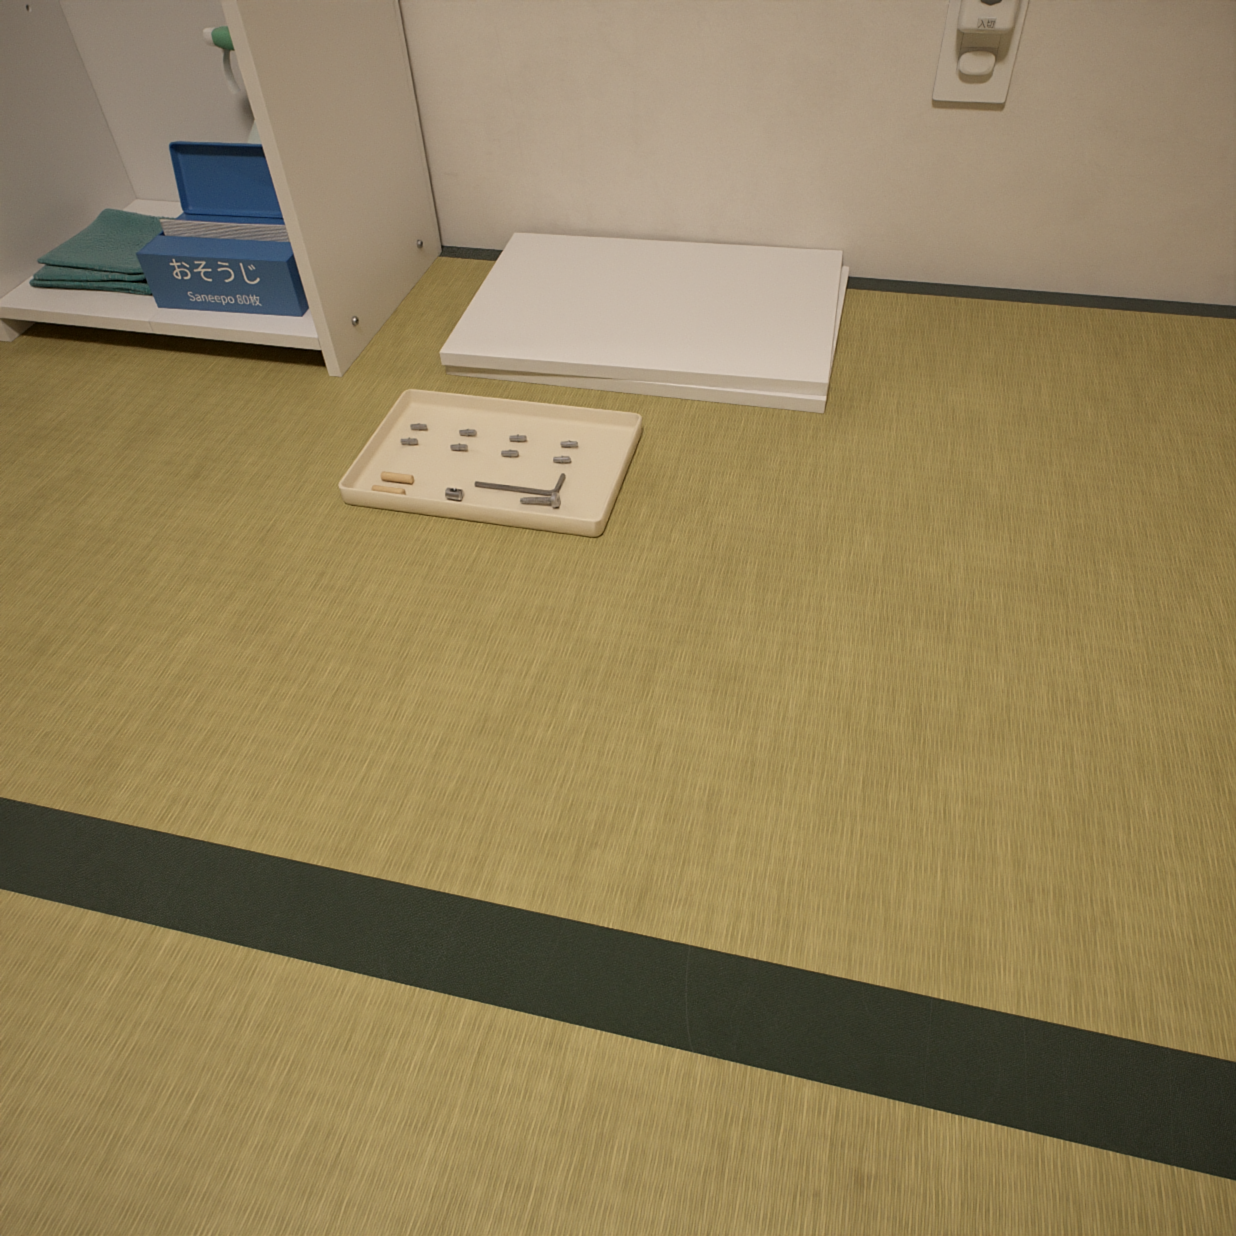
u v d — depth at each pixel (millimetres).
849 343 1014
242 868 612
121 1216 480
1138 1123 491
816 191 1056
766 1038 527
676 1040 528
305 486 882
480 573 793
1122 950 553
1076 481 843
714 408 942
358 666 727
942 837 608
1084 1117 494
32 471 915
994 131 972
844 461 876
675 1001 543
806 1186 477
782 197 1069
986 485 844
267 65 812
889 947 560
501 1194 480
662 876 597
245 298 1005
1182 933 559
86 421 970
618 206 1121
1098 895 577
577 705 693
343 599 778
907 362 984
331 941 576
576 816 629
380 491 857
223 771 665
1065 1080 506
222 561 815
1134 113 933
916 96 967
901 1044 522
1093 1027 524
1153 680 688
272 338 993
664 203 1105
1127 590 750
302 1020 544
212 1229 475
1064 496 830
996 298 1066
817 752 656
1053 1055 515
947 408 926
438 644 739
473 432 914
